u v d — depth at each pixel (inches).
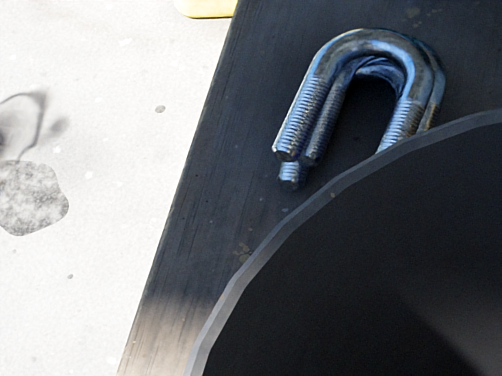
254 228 17.75
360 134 18.35
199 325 17.02
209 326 8.21
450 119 18.24
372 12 19.62
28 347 57.48
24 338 57.78
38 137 64.26
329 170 18.09
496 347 10.93
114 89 65.28
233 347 8.44
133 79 65.45
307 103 17.35
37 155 63.67
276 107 18.89
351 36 17.85
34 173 63.02
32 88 66.25
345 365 10.00
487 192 9.33
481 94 18.40
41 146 63.96
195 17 66.70
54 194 62.08
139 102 64.52
